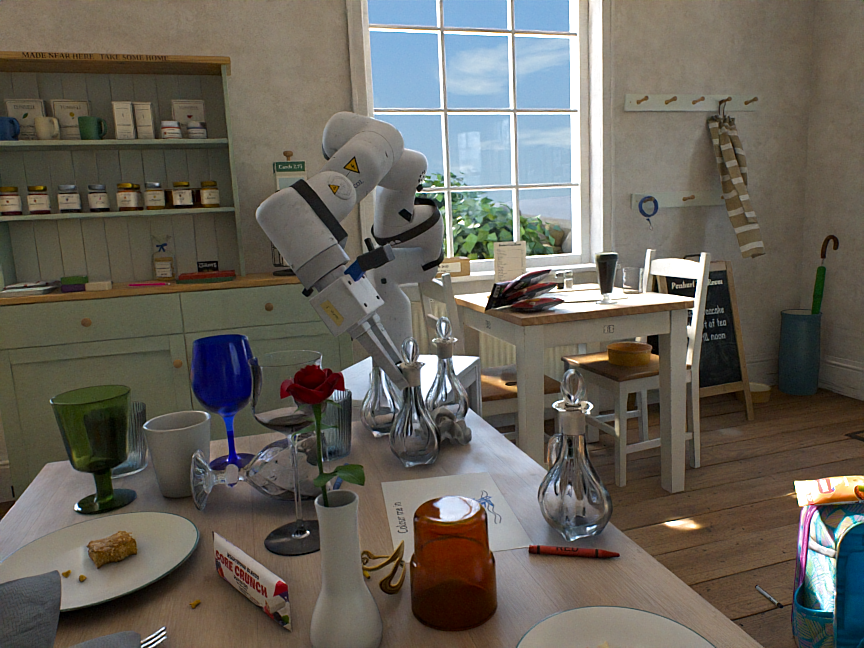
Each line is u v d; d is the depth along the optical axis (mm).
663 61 3350
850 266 3518
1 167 2533
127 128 2521
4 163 2535
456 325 2244
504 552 684
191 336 2506
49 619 493
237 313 2545
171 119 2689
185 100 2638
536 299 2253
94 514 821
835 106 3514
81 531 747
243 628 576
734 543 2111
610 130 3294
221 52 2720
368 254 884
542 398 2242
